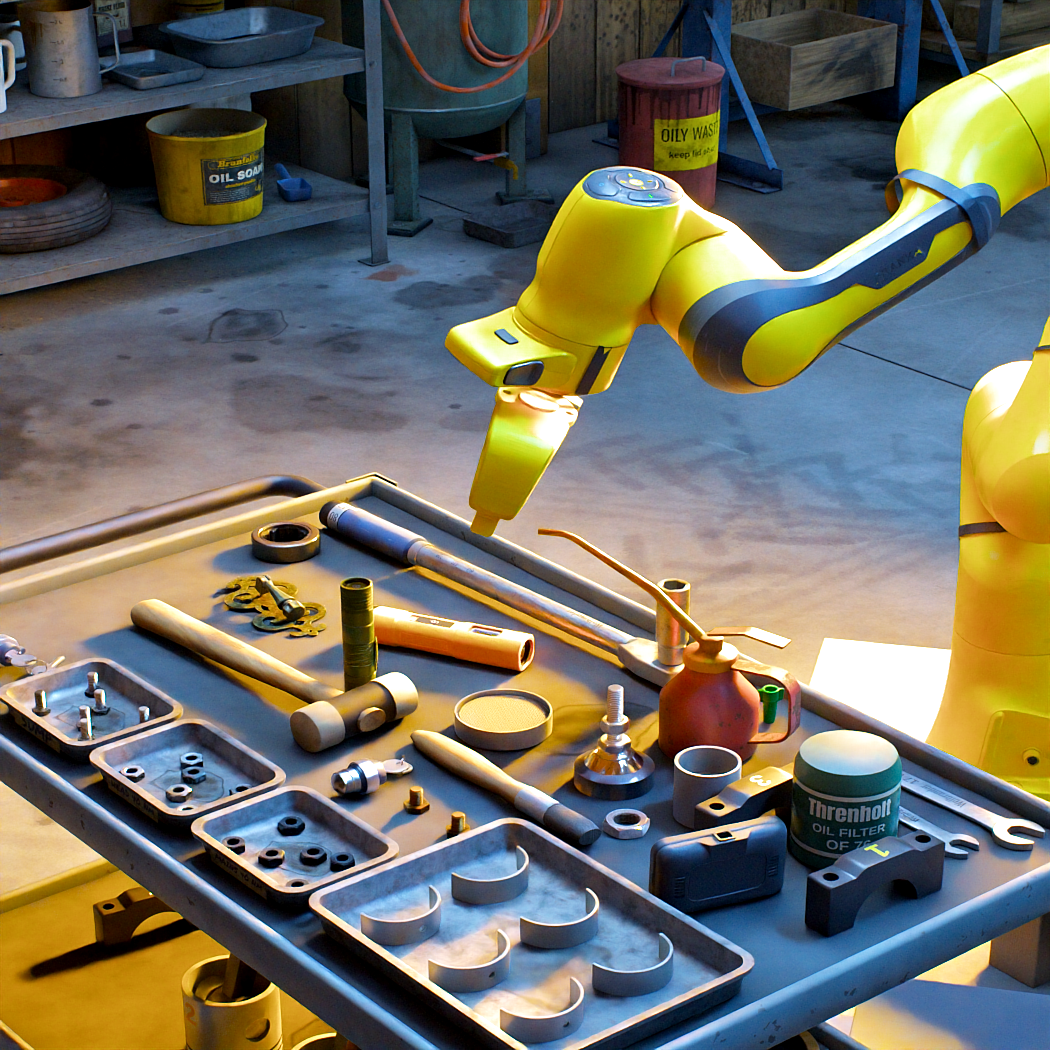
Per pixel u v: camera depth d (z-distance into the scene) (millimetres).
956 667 2322
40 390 4911
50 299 5391
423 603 2307
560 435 1939
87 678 2138
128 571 2374
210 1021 2171
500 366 1900
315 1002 1762
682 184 5842
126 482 4501
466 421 4748
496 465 1921
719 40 6059
